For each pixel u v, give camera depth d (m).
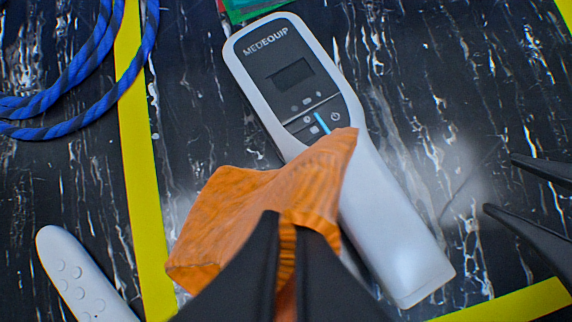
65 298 0.270
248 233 0.145
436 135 0.312
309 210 0.082
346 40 0.335
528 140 0.308
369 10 0.342
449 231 0.293
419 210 0.298
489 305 0.278
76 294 0.269
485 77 0.323
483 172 0.303
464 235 0.292
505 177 0.301
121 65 0.338
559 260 0.153
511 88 0.319
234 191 0.267
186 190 0.309
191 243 0.243
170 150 0.317
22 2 0.365
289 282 0.128
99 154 0.319
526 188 0.298
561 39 0.330
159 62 0.337
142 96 0.329
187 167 0.313
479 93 0.319
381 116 0.317
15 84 0.340
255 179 0.268
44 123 0.328
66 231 0.295
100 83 0.335
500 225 0.292
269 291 0.061
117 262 0.297
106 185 0.312
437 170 0.305
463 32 0.334
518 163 0.187
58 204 0.310
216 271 0.286
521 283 0.280
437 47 0.331
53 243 0.279
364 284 0.286
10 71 0.344
